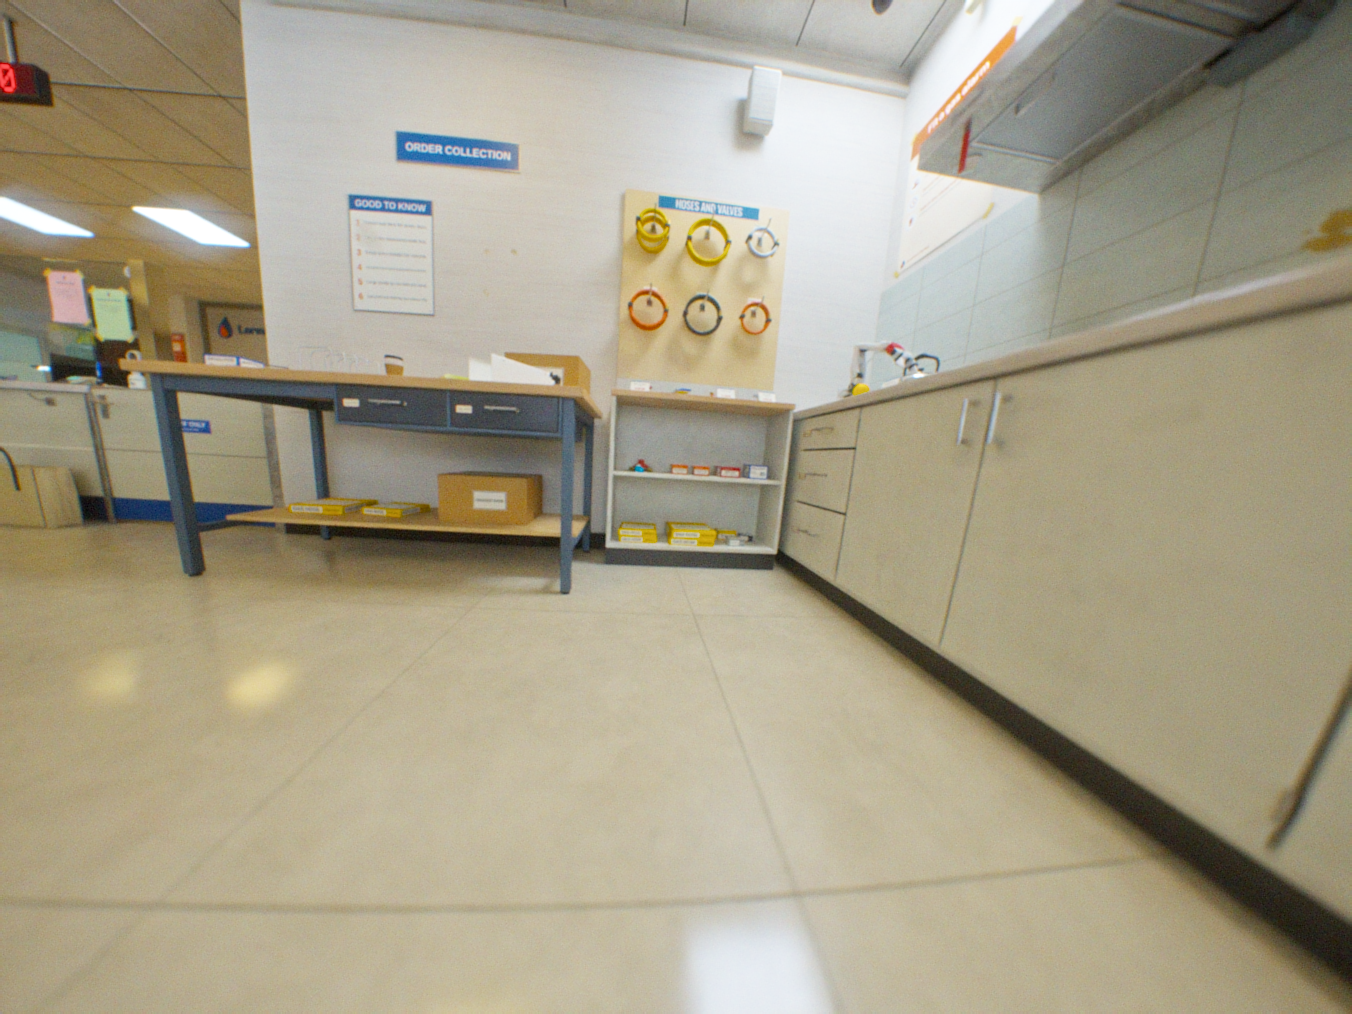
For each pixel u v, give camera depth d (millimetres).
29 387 1606
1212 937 365
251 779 497
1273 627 365
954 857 453
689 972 336
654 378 1811
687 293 1749
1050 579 594
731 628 1112
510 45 1517
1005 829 492
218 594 1072
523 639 966
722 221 1700
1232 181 684
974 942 364
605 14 1506
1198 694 416
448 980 318
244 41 1435
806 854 454
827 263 1789
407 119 1539
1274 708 360
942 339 1435
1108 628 510
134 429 1689
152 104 1991
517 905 382
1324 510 338
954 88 1390
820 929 374
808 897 405
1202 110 724
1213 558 412
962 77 1352
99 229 3302
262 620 943
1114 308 881
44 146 2304
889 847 465
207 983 298
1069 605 563
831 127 1673
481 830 460
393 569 1419
